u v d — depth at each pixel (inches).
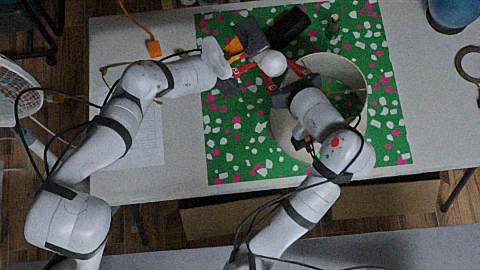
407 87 63.95
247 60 65.34
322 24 66.84
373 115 62.79
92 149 34.59
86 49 99.24
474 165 61.49
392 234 56.95
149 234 87.91
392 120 62.55
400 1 67.85
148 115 63.20
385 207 83.49
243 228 84.86
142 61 40.25
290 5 67.80
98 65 65.45
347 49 65.66
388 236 56.89
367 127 62.31
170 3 81.39
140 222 75.72
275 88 47.37
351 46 65.78
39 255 86.98
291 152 60.41
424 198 82.90
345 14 67.27
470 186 89.78
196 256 56.48
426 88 63.87
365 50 65.58
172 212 89.05
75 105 95.58
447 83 64.05
